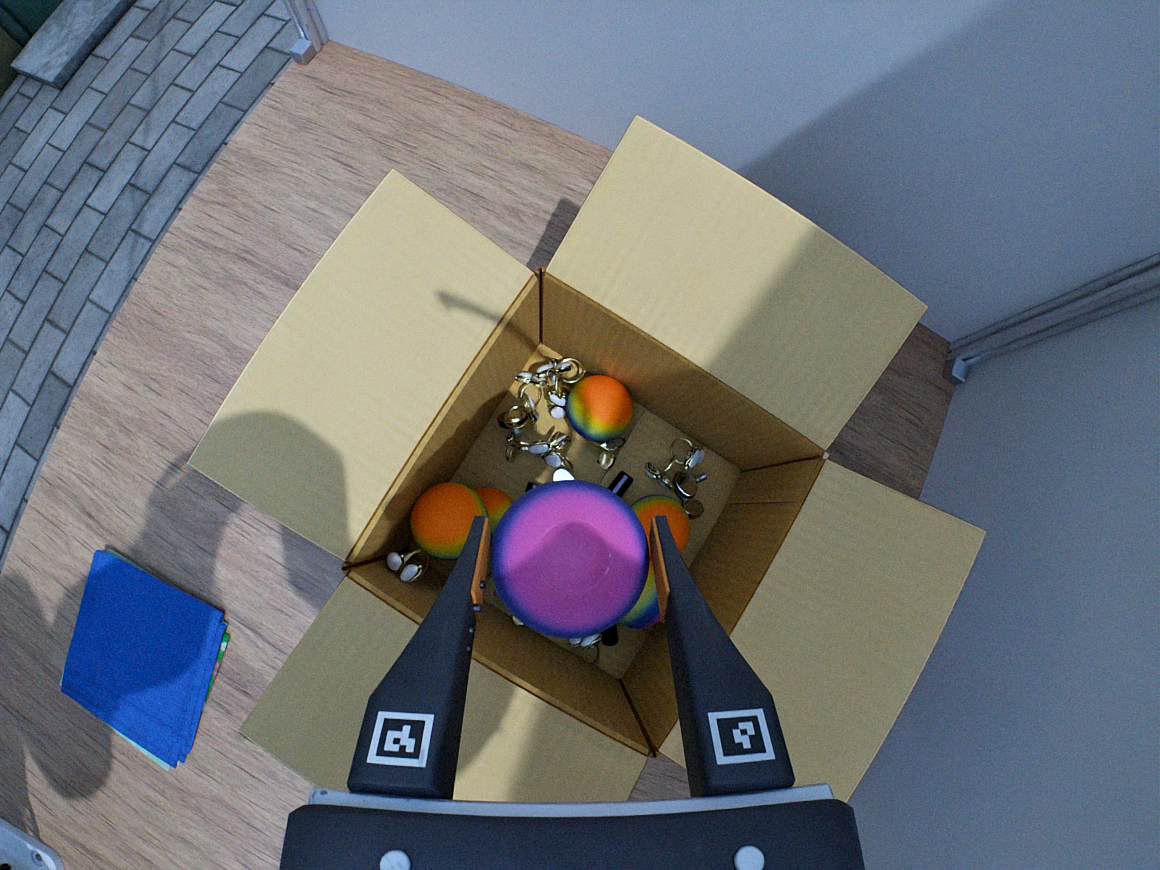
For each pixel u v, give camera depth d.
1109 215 0.277
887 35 0.263
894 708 0.256
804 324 0.303
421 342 0.302
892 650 0.268
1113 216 0.276
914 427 0.493
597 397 0.416
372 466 0.296
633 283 0.314
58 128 1.190
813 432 0.321
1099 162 0.252
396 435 0.300
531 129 0.497
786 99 0.348
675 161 0.290
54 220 1.158
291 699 0.254
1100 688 0.225
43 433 1.093
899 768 0.336
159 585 0.407
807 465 0.339
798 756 0.265
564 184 0.492
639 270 0.311
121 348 0.438
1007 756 0.259
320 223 0.469
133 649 0.399
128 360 0.437
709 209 0.295
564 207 0.489
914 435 0.492
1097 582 0.259
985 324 0.451
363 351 0.290
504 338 0.341
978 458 0.422
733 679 0.127
